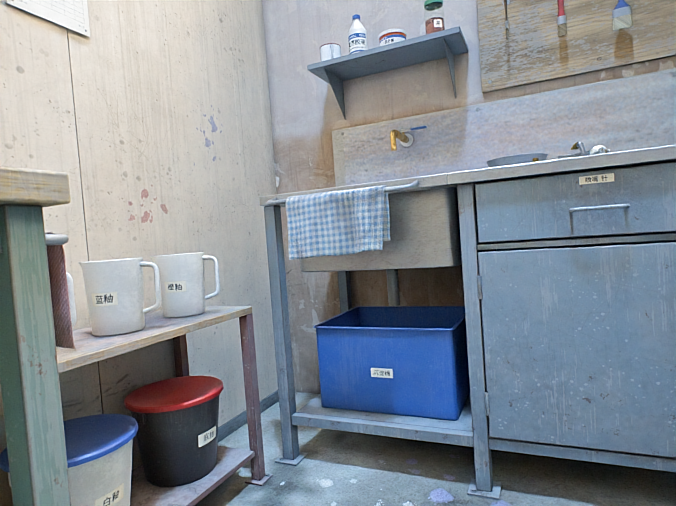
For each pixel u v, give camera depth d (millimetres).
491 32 1634
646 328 1019
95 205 1227
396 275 1519
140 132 1379
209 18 1703
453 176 1155
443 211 1250
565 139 1562
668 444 1015
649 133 1461
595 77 1528
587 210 1019
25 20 1082
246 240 1843
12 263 464
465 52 1687
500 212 1132
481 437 1187
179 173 1519
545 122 1584
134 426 1002
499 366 1157
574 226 1066
